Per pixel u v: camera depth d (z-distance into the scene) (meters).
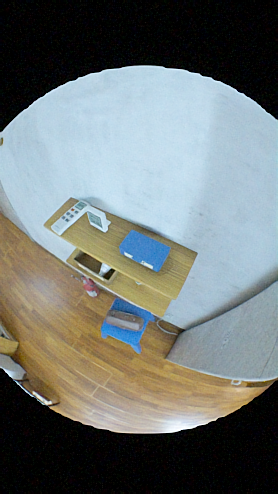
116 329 1.072
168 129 0.276
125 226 0.573
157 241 0.504
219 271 0.548
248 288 0.530
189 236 0.498
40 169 0.595
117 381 1.206
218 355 0.493
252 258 0.422
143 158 0.364
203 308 0.853
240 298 0.604
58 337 1.384
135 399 1.099
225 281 0.573
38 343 1.309
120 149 0.369
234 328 0.512
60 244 1.281
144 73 0.157
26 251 1.859
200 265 0.579
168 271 0.496
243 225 0.364
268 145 0.186
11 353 1.091
